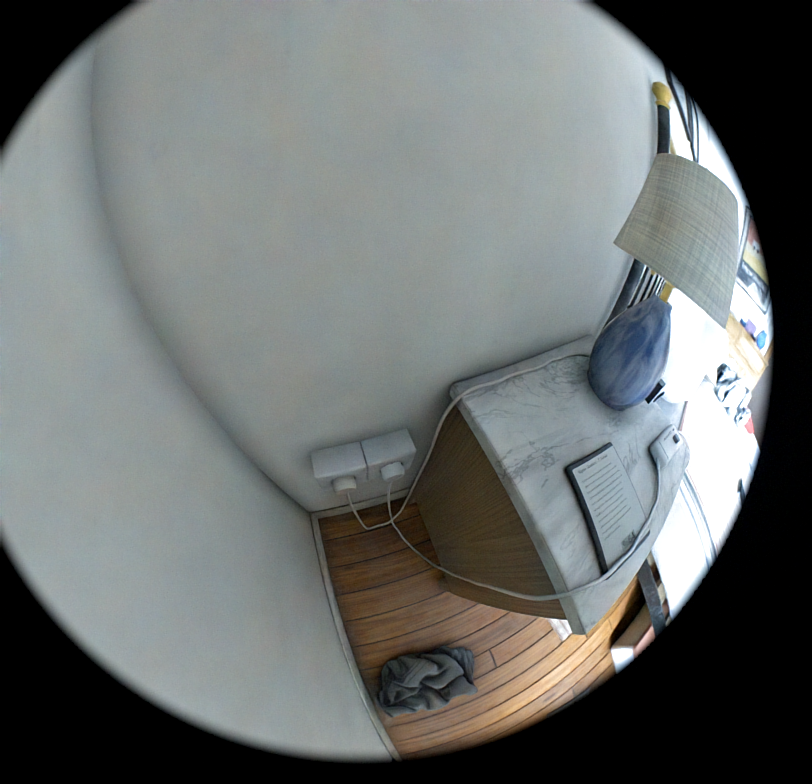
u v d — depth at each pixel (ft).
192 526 0.429
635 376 0.604
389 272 0.611
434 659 0.819
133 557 0.191
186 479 0.497
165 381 0.530
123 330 0.376
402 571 1.726
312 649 0.576
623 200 0.584
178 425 0.545
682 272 0.264
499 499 0.775
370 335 0.734
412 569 1.733
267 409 0.829
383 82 0.297
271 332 0.630
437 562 1.761
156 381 0.487
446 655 0.832
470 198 0.518
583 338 1.242
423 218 0.533
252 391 0.752
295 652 0.447
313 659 0.505
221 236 0.434
